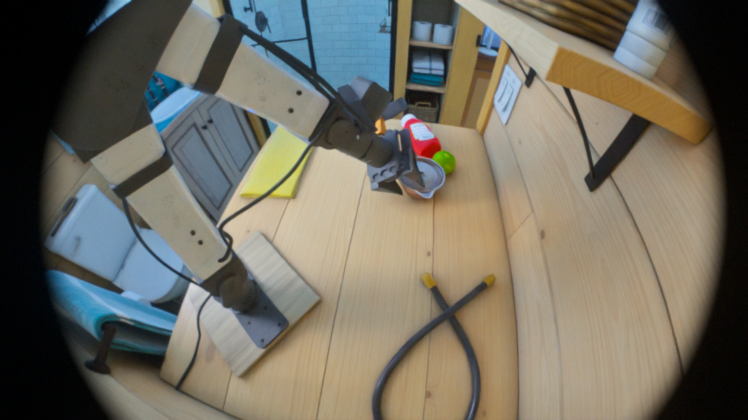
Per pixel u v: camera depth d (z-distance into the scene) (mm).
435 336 357
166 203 168
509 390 296
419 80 1364
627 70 87
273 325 340
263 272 404
